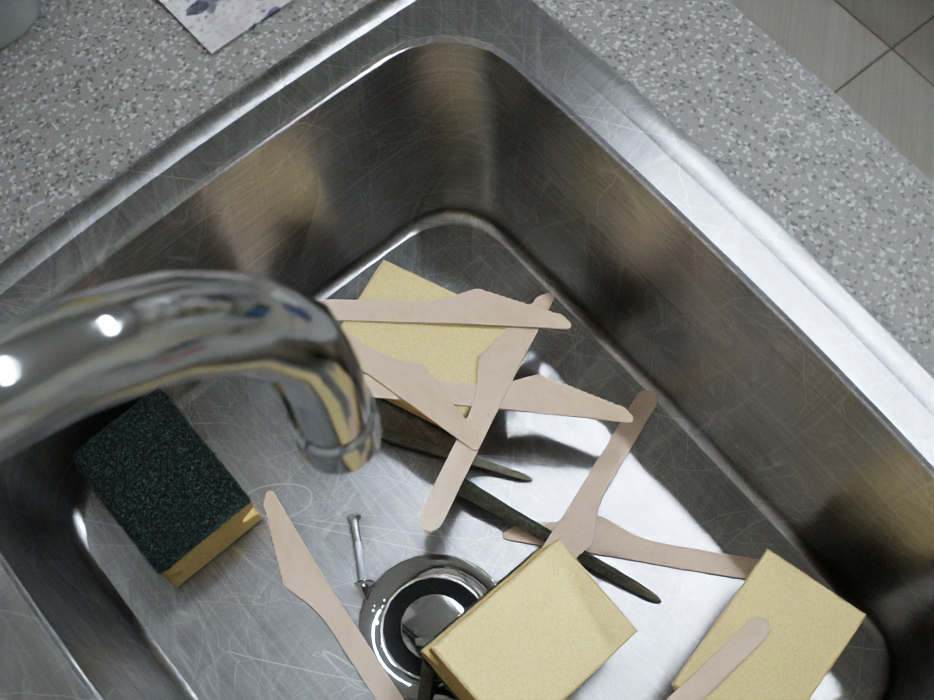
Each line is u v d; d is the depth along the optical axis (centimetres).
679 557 72.1
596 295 74.6
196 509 69.1
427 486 74.1
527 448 74.8
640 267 67.7
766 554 66.5
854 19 176.1
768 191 61.5
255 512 72.3
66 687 53.0
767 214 60.6
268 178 65.6
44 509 69.6
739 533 72.8
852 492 63.7
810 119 63.1
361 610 71.4
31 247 60.7
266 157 64.1
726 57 64.5
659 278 66.7
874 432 58.2
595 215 68.1
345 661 70.5
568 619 65.4
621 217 65.8
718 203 61.0
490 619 64.5
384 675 70.0
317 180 69.0
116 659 61.4
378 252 79.4
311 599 71.6
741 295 60.7
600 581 71.9
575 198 68.7
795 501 69.9
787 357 60.8
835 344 58.2
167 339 22.6
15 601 54.4
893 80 172.0
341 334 28.7
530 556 69.5
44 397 20.7
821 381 59.5
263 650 70.8
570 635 65.2
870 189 61.5
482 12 65.4
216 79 64.5
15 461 66.1
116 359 21.7
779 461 68.5
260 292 25.1
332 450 33.2
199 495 69.4
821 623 64.7
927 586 62.8
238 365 24.9
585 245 71.5
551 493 73.8
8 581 54.8
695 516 73.2
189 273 24.0
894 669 69.0
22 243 61.3
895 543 63.0
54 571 63.3
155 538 68.6
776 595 65.7
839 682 69.5
